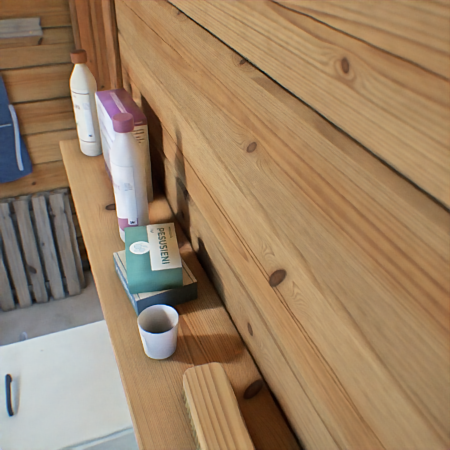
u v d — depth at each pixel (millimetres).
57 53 2388
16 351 1623
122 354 798
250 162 652
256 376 767
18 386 1514
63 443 1366
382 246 416
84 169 1286
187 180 971
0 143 2427
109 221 1098
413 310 394
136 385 750
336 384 544
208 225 916
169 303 879
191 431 690
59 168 2685
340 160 451
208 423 642
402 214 384
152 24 992
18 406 1458
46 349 1632
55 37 2349
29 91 2429
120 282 937
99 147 1338
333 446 582
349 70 412
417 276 382
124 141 919
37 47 2343
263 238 660
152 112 1148
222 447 616
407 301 399
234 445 618
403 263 394
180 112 930
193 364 784
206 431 633
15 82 2385
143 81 1175
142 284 846
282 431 692
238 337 831
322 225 505
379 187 404
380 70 376
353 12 392
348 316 503
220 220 822
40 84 2431
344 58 415
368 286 448
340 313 510
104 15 1403
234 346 815
